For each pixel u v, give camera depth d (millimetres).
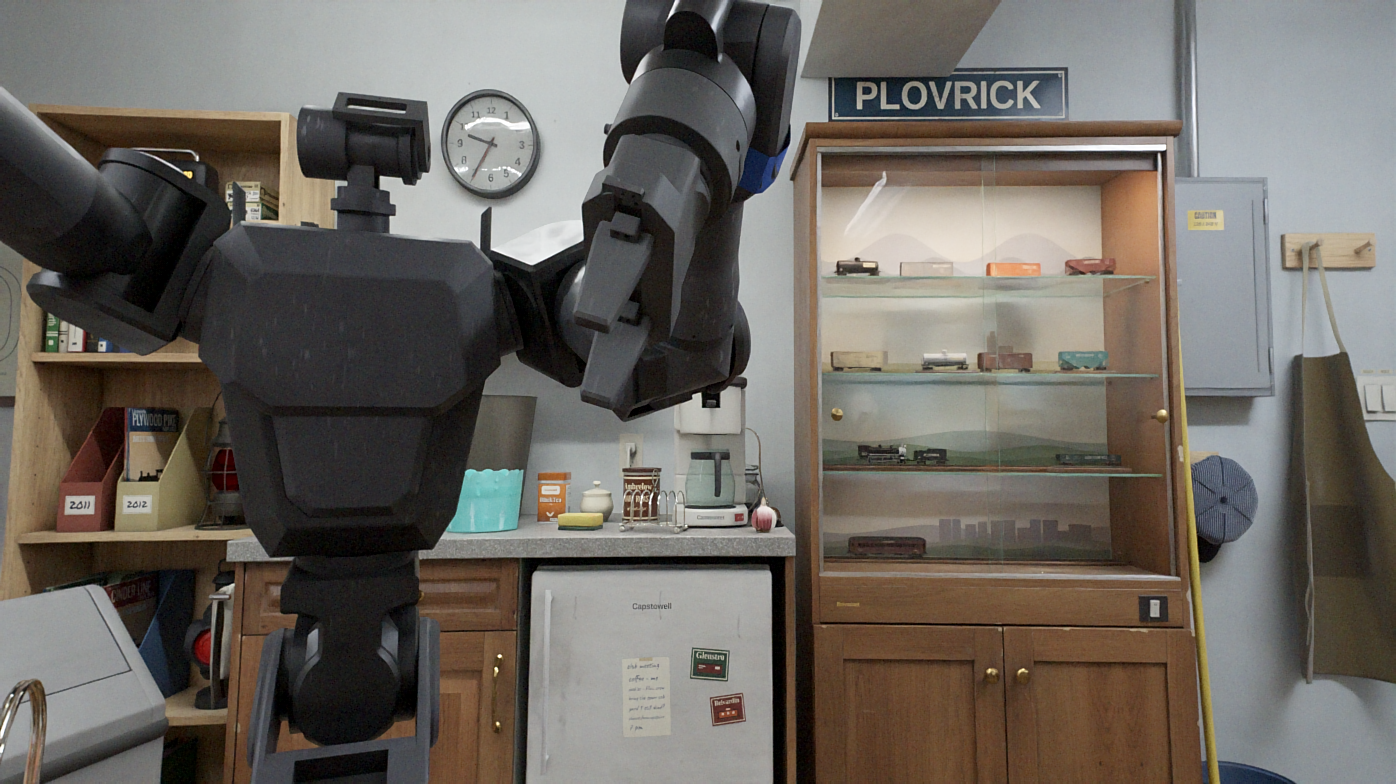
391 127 923
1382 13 2701
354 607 916
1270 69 2684
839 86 2651
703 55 561
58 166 771
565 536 1960
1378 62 2691
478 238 2599
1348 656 2548
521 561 2013
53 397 2345
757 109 613
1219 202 2554
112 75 2609
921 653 2157
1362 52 2692
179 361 2279
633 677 1941
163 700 1753
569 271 961
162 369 2534
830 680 2147
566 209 2611
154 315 865
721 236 681
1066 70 2668
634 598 1953
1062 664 2170
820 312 2235
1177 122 2260
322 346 855
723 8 561
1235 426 2607
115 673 1713
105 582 2460
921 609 2183
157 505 2269
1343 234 2633
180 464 2364
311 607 903
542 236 1014
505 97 2586
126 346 916
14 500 2235
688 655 1947
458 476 951
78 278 835
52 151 767
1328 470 2598
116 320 852
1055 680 2167
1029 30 2678
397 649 960
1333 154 2669
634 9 610
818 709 2142
